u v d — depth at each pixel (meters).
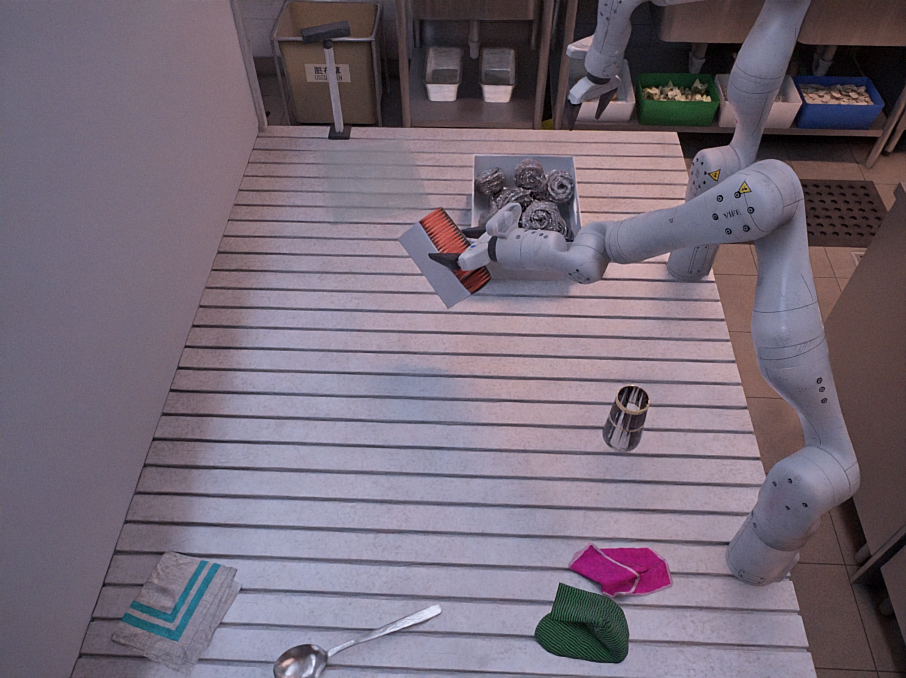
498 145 2.085
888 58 3.352
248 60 1.988
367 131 2.135
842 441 1.051
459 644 1.224
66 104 1.139
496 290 1.731
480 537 1.344
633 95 3.222
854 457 1.055
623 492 1.396
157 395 1.501
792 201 0.954
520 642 1.225
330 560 1.326
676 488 1.400
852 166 3.371
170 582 1.291
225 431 1.493
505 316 1.679
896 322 1.961
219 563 1.317
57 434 1.141
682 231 1.035
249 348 1.637
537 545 1.332
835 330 2.295
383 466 1.438
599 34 1.487
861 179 3.312
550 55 3.625
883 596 2.125
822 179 3.312
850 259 2.992
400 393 1.547
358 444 1.472
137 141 1.381
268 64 3.865
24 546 1.063
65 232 1.147
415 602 1.269
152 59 1.434
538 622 1.242
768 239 1.017
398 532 1.363
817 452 1.070
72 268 1.170
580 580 1.290
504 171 1.897
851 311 2.200
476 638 1.231
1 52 0.981
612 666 1.199
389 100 3.750
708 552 1.319
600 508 1.381
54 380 1.128
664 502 1.382
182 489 1.411
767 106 1.389
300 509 1.382
